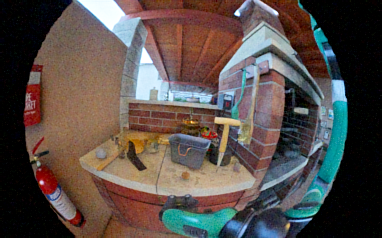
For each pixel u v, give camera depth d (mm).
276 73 327
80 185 320
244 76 492
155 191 347
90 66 450
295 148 588
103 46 506
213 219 85
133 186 340
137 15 865
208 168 502
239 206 455
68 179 228
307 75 269
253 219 56
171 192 349
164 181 378
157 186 343
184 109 1007
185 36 1798
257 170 405
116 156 470
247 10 623
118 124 1015
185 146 483
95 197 429
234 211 83
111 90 810
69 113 332
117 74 856
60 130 251
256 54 388
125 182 336
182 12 906
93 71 500
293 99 302
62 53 152
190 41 1986
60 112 252
